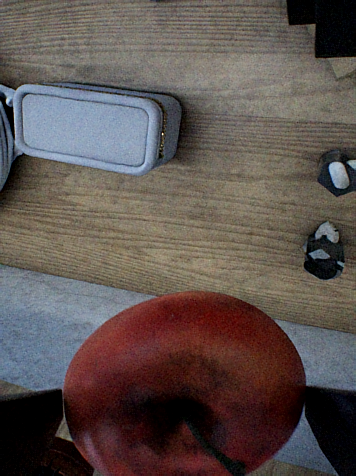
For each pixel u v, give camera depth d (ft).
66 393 0.341
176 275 1.120
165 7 0.806
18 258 1.293
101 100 0.772
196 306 0.338
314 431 0.339
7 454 0.270
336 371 0.898
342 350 0.968
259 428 0.307
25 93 0.825
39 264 1.274
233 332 0.319
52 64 0.944
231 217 0.984
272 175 0.902
